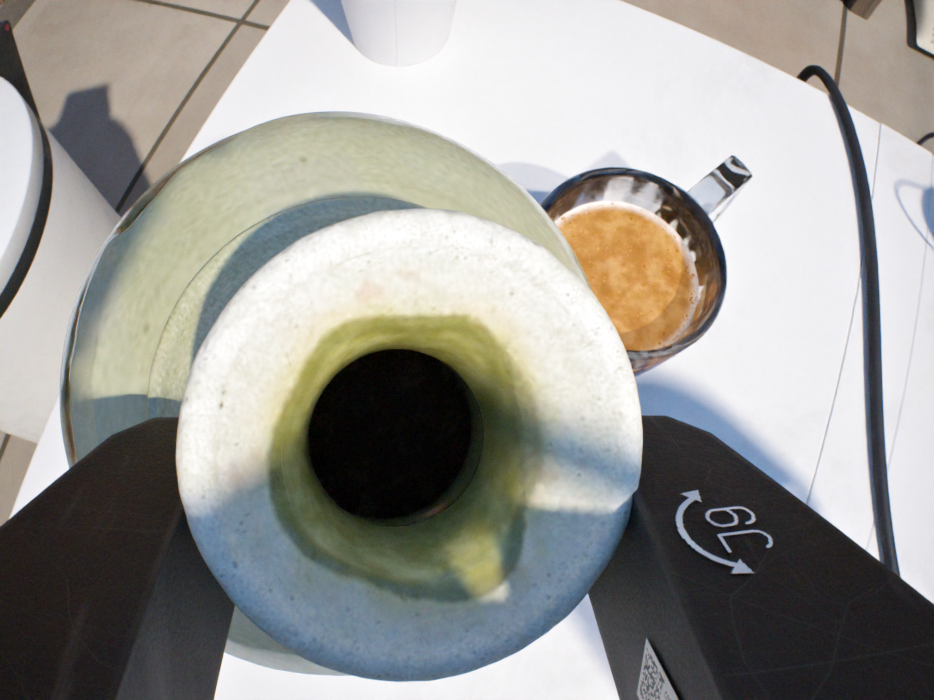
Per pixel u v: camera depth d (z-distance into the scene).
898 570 0.329
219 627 0.086
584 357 0.081
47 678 0.051
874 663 0.057
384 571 0.079
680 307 0.290
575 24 0.403
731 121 0.393
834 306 0.369
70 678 0.051
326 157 0.116
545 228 0.135
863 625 0.062
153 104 1.163
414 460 0.198
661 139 0.386
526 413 0.085
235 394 0.069
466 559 0.082
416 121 0.379
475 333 0.081
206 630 0.080
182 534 0.074
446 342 0.083
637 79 0.395
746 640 0.061
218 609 0.087
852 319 0.368
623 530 0.083
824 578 0.069
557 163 0.378
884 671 0.056
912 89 1.289
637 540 0.080
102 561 0.066
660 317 0.288
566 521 0.083
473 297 0.078
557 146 0.380
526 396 0.084
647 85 0.395
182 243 0.108
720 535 0.075
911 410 0.358
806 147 0.393
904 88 1.287
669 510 0.079
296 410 0.075
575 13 0.405
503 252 0.076
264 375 0.071
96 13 1.213
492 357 0.083
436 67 0.389
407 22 0.344
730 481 0.085
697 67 0.401
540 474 0.084
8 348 0.533
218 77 1.181
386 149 0.121
